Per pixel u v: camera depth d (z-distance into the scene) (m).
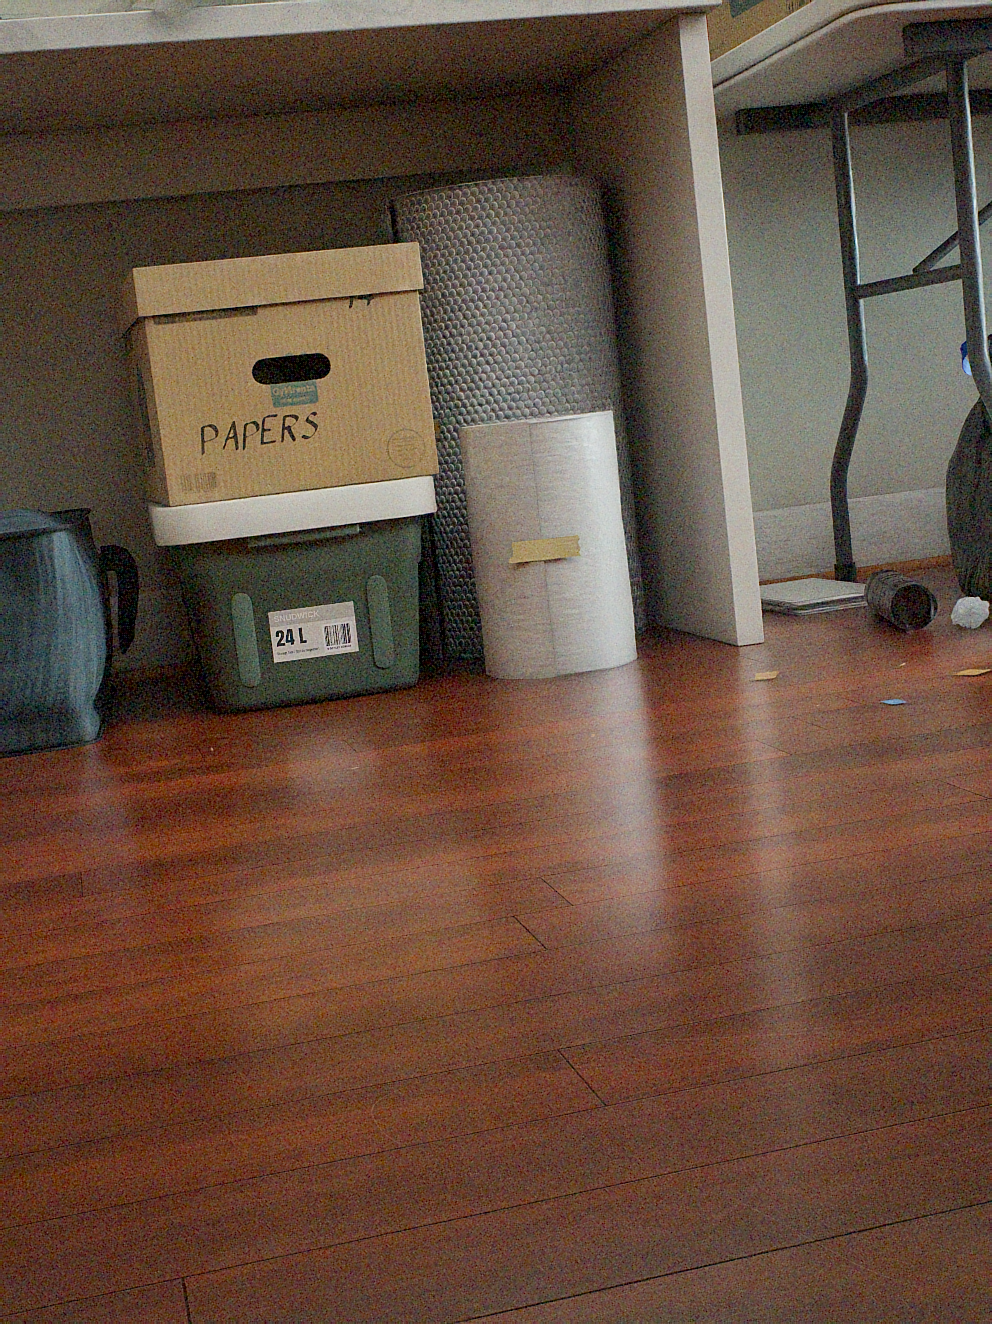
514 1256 0.704
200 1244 0.746
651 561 2.512
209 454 2.090
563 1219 0.731
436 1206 0.756
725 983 0.994
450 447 2.363
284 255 2.081
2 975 1.170
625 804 1.451
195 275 2.058
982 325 2.239
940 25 2.084
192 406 2.079
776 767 1.523
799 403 2.765
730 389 2.191
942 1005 0.922
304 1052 0.961
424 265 2.334
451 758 1.726
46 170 2.428
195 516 2.070
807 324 2.753
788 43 2.192
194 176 2.473
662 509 2.434
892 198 2.762
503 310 2.309
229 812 1.596
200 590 2.112
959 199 2.222
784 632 2.307
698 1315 0.644
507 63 2.313
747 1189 0.739
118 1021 1.049
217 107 2.388
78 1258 0.746
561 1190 0.758
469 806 1.509
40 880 1.421
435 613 2.435
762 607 2.560
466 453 2.174
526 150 2.574
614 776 1.561
